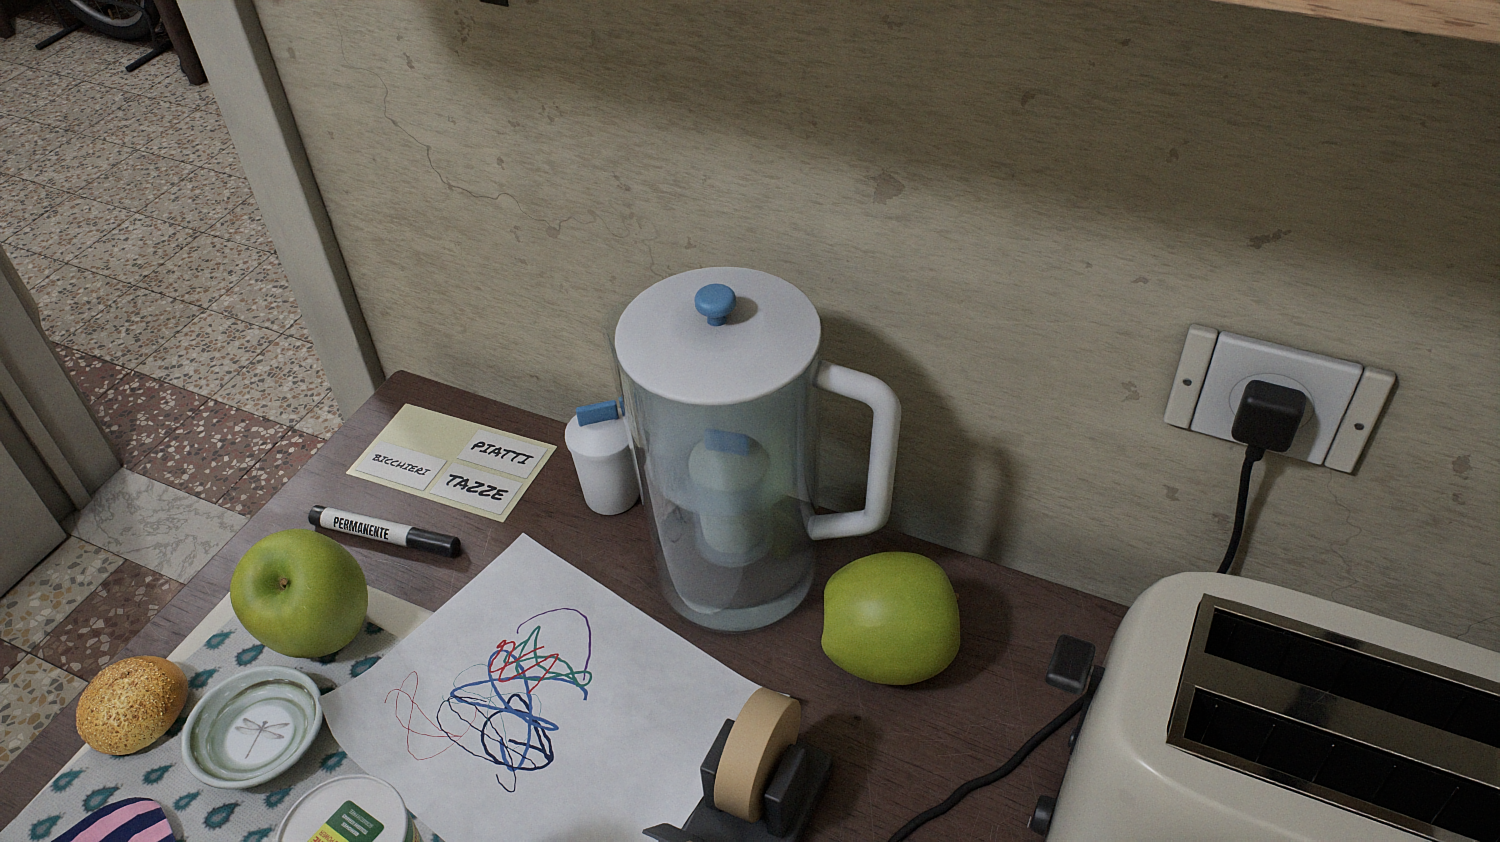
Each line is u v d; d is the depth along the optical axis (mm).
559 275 992
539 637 896
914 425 923
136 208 2687
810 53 743
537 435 1050
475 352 1120
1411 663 627
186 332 2364
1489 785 577
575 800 800
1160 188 699
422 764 824
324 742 841
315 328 1187
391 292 1115
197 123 2942
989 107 713
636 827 785
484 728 842
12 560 1900
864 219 811
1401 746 593
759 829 760
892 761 811
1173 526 873
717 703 848
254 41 949
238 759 824
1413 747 593
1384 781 604
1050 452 878
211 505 2030
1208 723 634
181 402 2218
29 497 1896
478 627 905
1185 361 763
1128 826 618
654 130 841
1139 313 763
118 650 1825
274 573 843
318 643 846
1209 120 659
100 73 3151
